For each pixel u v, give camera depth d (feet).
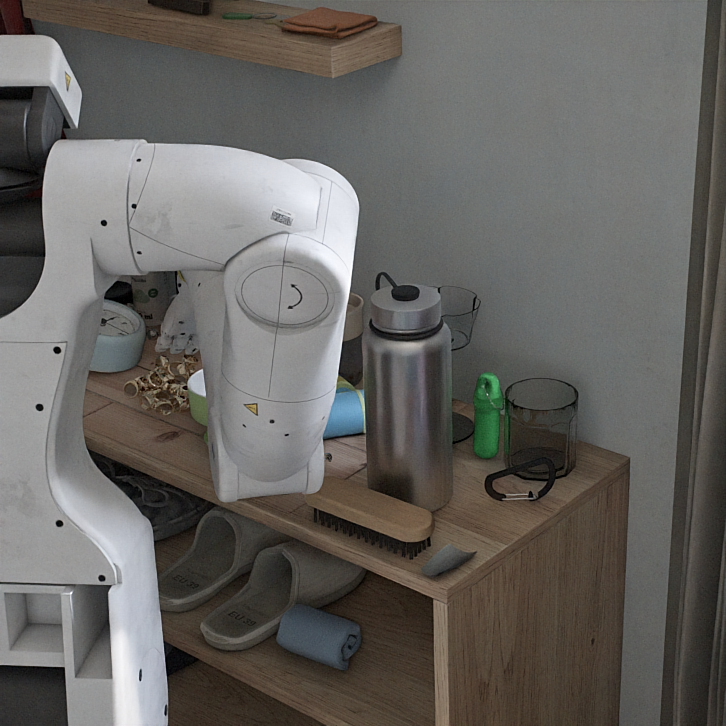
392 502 5.379
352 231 3.973
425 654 6.167
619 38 5.272
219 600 6.548
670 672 5.909
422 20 5.782
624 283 5.618
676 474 5.550
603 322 5.740
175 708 7.114
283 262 3.799
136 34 6.215
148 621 4.387
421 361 5.282
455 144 5.890
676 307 5.510
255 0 6.289
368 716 5.836
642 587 6.076
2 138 3.825
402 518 5.283
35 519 4.059
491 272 6.000
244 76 6.482
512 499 5.590
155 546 6.940
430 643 6.231
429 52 5.814
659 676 6.185
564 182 5.629
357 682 6.021
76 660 4.131
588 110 5.454
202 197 3.766
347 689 5.985
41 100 3.860
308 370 4.053
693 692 5.690
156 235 3.795
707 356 5.169
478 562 5.268
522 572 5.480
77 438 4.231
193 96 6.724
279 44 5.734
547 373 6.000
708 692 5.748
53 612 4.320
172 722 7.025
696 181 5.061
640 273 5.558
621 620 6.180
